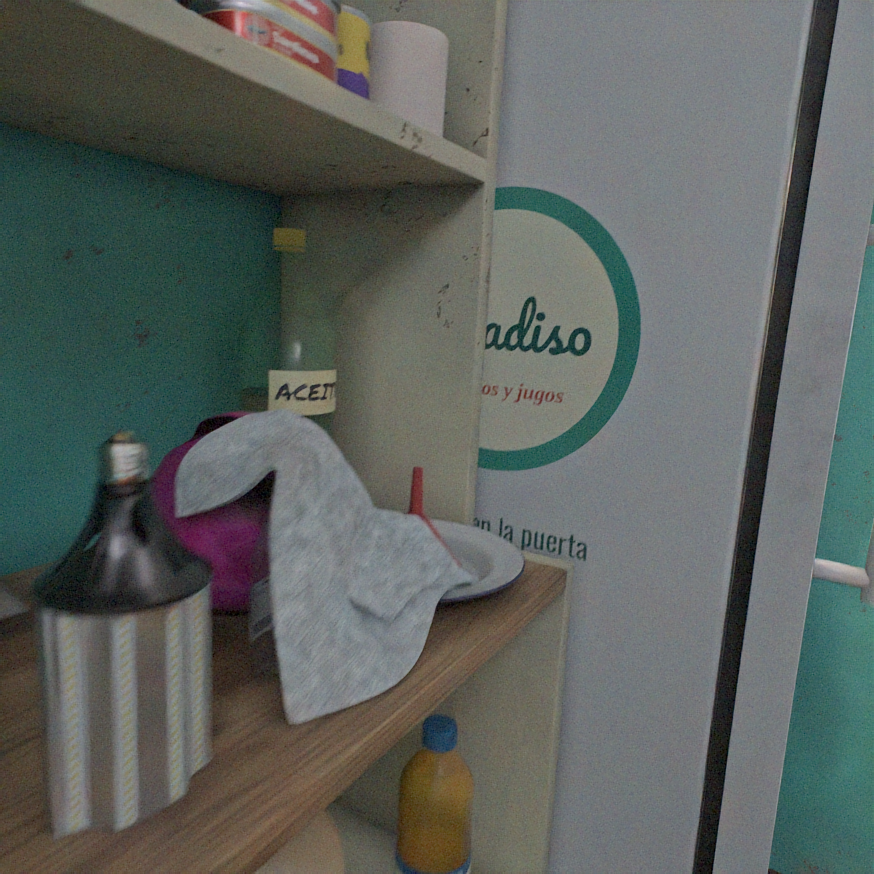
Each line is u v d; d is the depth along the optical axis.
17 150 0.556
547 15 0.644
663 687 0.667
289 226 0.804
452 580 0.564
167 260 0.688
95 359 0.637
